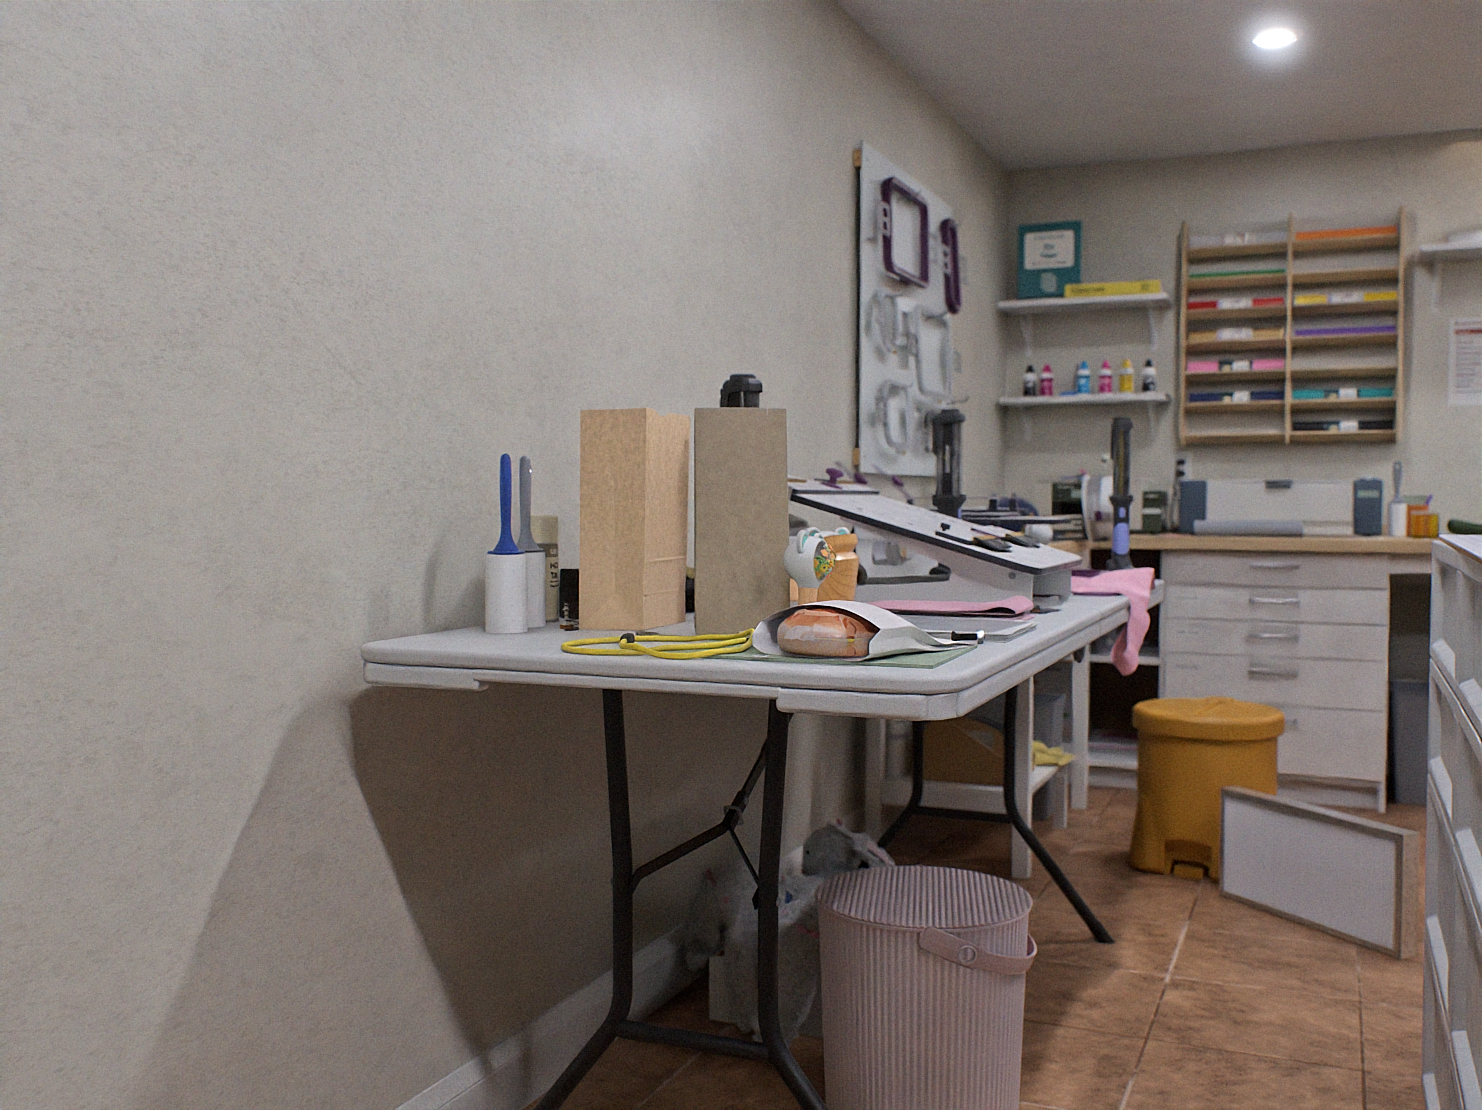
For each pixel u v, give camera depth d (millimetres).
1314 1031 2389
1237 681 4184
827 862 2864
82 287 1346
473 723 1970
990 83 3973
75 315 1339
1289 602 4084
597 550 1840
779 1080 2186
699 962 2534
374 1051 1777
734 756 2831
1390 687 4246
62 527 1329
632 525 1825
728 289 2764
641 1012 2436
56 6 1313
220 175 1508
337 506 1694
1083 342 4969
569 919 2228
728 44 2744
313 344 1650
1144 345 4886
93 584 1363
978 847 3649
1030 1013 2472
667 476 1896
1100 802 4192
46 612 1314
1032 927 2968
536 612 1877
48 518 1314
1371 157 4578
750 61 2847
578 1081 1803
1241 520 4328
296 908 1639
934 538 2095
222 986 1531
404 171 1804
